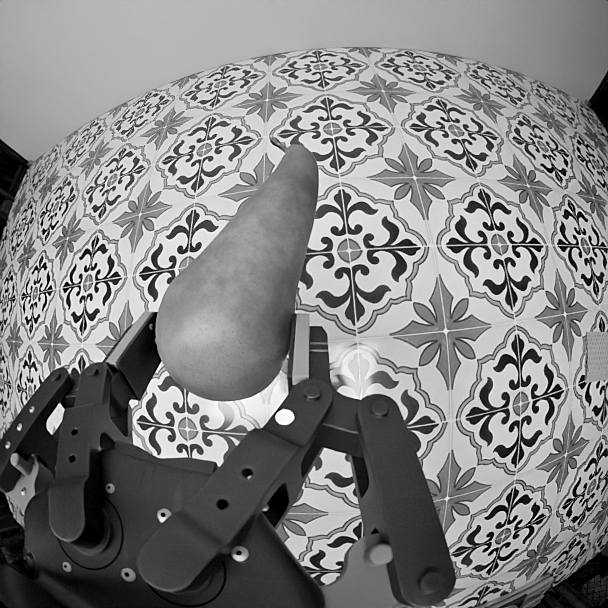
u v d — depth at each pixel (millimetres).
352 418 72
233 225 105
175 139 400
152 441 290
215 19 323
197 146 386
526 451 229
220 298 92
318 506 252
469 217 305
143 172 391
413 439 258
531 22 200
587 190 288
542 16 162
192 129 400
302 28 371
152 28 300
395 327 288
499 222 298
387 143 343
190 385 96
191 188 365
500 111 342
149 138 414
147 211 368
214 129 391
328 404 71
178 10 277
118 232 368
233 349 91
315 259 316
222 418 288
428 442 255
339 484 256
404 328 287
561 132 320
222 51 410
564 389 237
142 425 296
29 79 249
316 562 232
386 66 391
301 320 106
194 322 89
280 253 103
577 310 255
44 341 349
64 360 333
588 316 250
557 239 281
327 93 382
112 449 55
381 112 359
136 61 371
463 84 365
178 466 55
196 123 402
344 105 370
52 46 208
